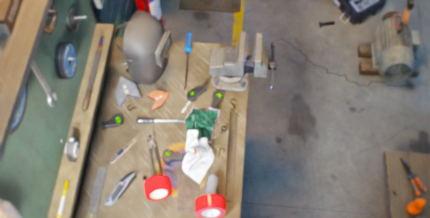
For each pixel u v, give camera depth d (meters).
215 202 1.896
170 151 2.127
